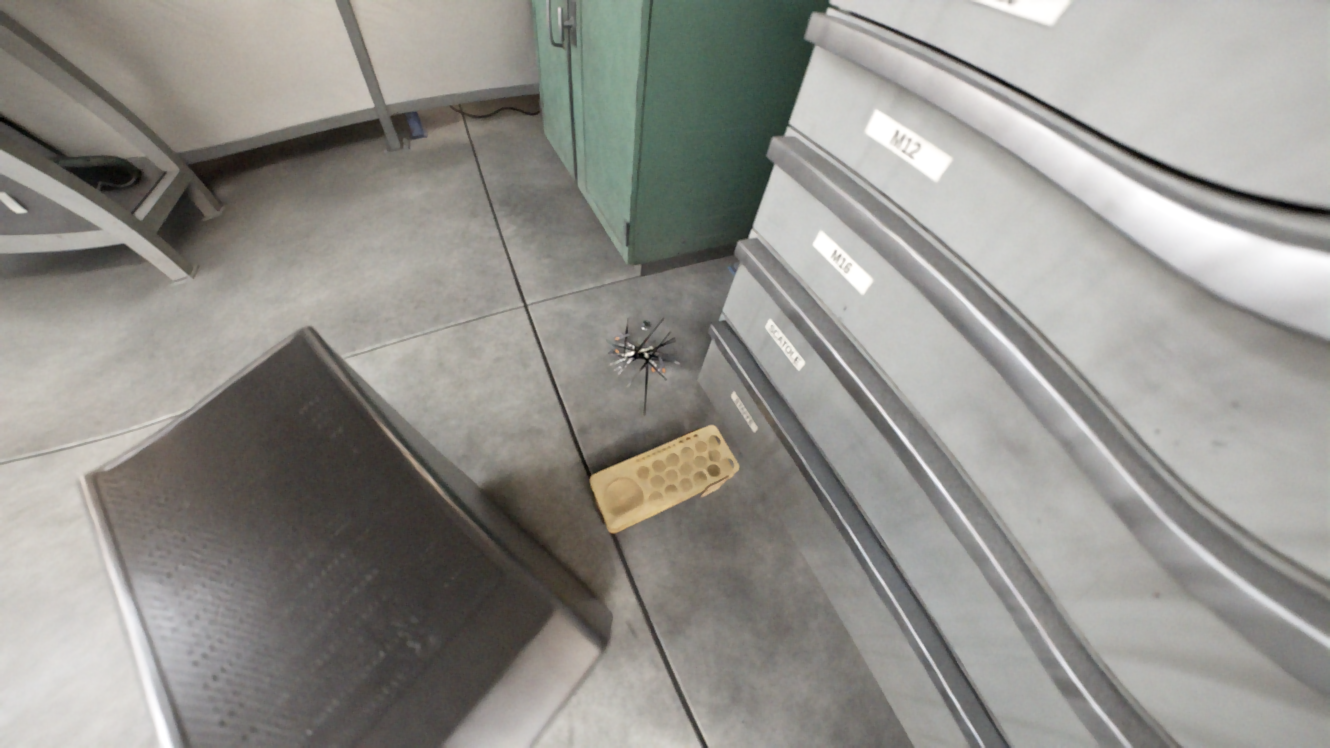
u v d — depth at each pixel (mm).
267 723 143
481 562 205
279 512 201
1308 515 149
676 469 664
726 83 674
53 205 748
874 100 295
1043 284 228
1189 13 137
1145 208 148
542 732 168
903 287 338
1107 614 230
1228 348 152
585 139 968
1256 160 133
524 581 203
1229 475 162
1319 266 118
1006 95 206
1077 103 174
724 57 629
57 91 806
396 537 205
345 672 163
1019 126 186
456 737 156
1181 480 182
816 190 353
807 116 364
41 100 809
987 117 201
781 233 464
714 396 808
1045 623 259
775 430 567
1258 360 146
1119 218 158
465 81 1287
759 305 560
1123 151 166
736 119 752
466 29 1146
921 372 347
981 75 215
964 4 203
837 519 489
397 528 208
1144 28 146
